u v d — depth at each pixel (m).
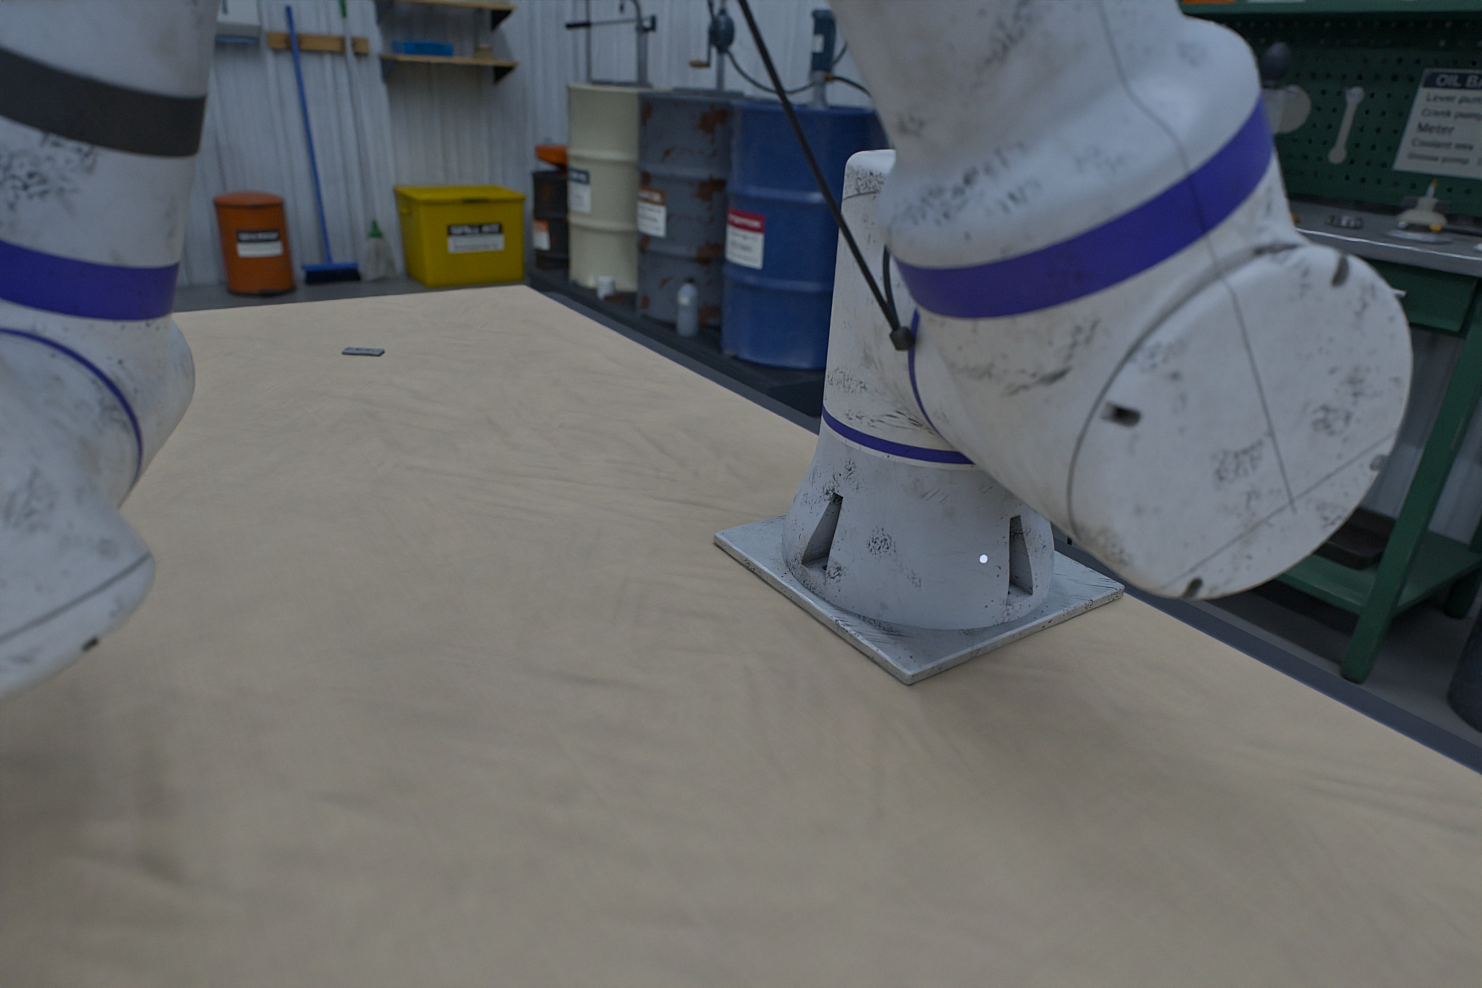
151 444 0.449
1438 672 2.099
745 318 3.439
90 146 0.390
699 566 0.705
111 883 0.414
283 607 0.623
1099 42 0.328
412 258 5.046
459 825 0.456
